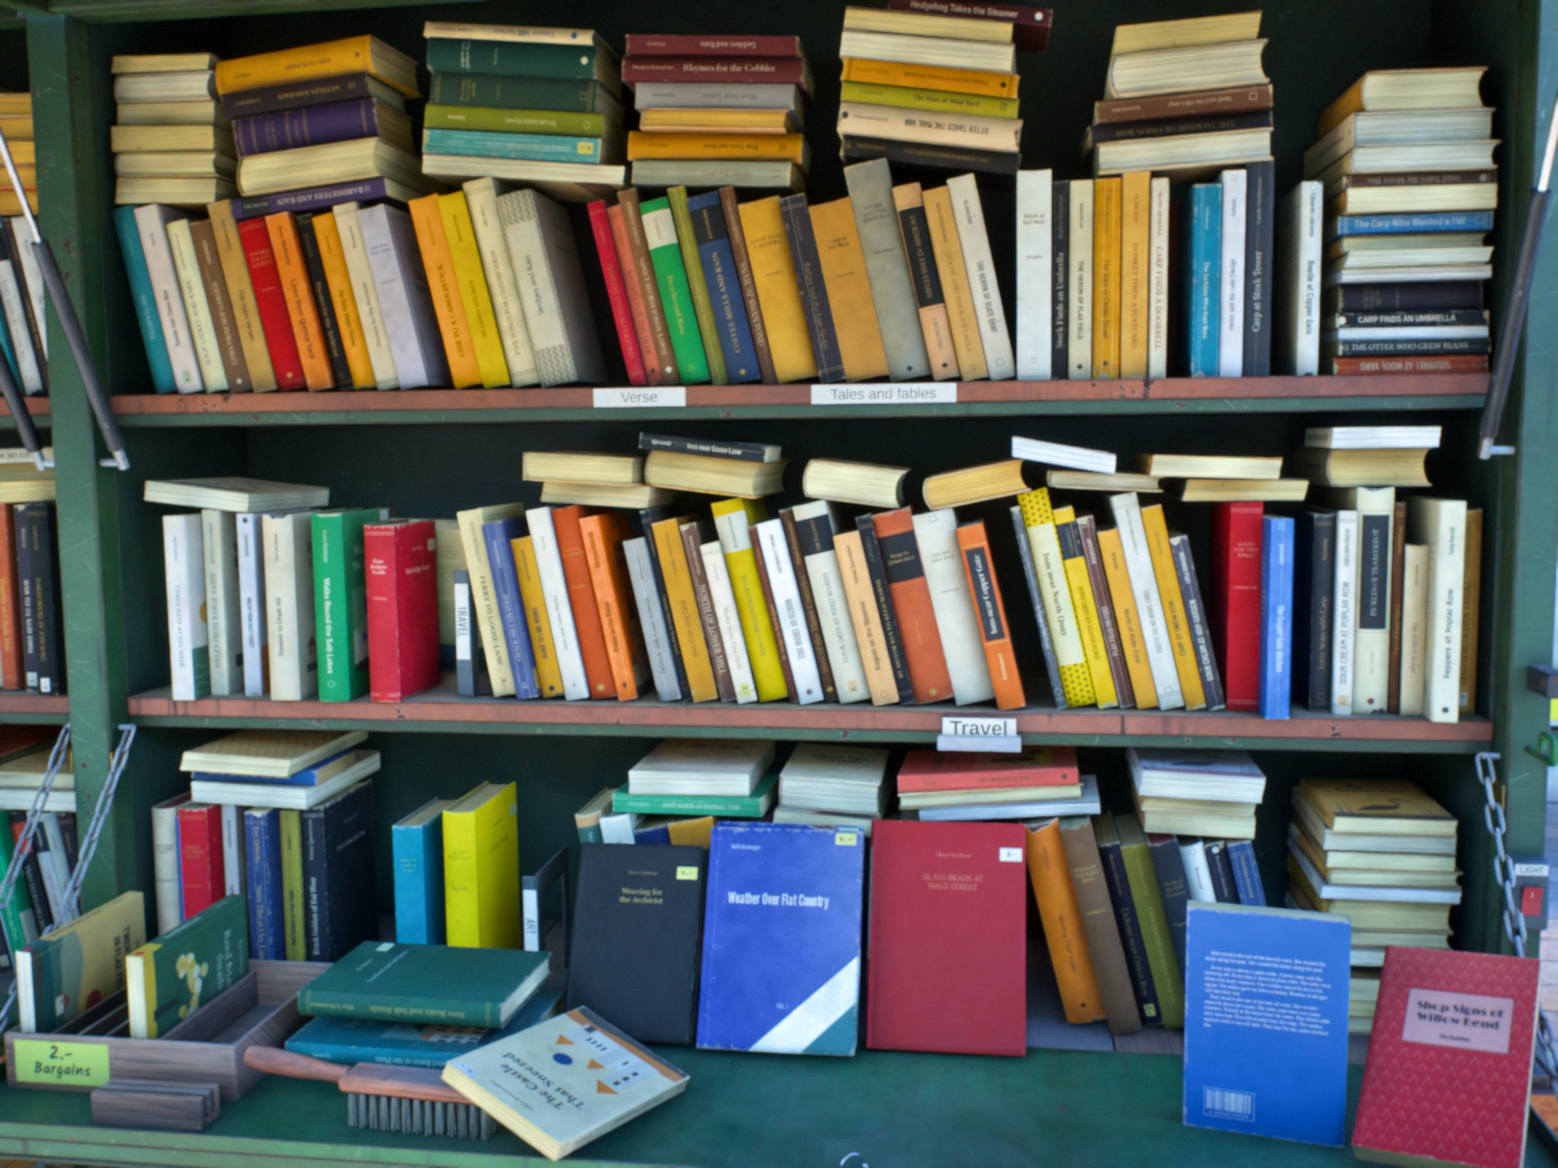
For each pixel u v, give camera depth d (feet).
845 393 4.923
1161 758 5.075
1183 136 4.731
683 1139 4.285
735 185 5.000
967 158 4.897
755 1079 4.679
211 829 5.484
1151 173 4.830
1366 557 4.802
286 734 5.764
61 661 5.502
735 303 5.008
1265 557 4.807
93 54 5.242
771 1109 4.469
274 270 5.266
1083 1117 4.395
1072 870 5.013
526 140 5.083
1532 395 4.491
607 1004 4.962
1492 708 4.731
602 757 6.226
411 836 5.430
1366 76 4.644
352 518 5.325
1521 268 4.221
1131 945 5.087
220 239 5.280
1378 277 4.696
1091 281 4.819
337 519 5.233
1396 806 5.046
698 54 4.965
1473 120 4.621
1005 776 5.121
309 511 5.625
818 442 5.943
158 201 5.307
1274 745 4.842
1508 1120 3.929
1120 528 4.914
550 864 5.524
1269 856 5.843
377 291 5.189
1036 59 5.657
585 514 5.297
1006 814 5.125
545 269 5.111
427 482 6.215
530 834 6.312
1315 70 5.508
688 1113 4.449
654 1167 4.038
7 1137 4.346
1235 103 4.714
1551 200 4.424
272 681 5.338
